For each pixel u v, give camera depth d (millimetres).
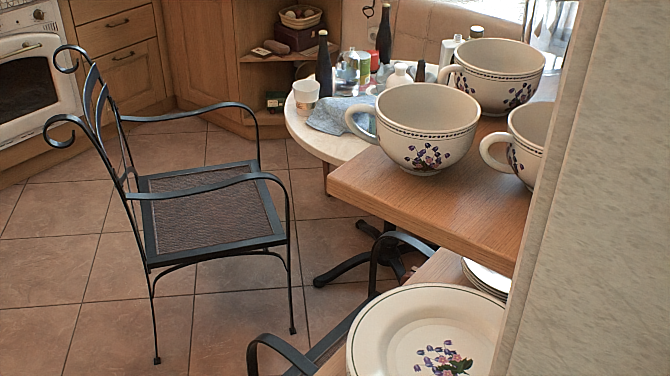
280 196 2977
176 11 3209
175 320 2328
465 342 756
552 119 296
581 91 278
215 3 3006
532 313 345
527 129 556
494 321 768
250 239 2017
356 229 2784
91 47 3028
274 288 2477
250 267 2570
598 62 261
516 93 607
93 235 2719
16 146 2906
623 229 288
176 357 2189
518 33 2482
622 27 249
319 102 2049
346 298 2436
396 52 2847
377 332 750
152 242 1996
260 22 3101
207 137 3410
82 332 2273
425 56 2770
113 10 3050
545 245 319
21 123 2835
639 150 267
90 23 2977
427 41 2740
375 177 551
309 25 3105
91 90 1926
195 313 2359
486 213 511
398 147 521
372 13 3030
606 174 281
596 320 320
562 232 309
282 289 2470
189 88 3447
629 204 281
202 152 3284
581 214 298
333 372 747
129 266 2563
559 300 329
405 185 542
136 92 3344
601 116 271
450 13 2626
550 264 322
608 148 275
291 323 2263
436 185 542
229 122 3438
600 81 264
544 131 561
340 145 1941
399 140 517
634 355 316
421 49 2768
